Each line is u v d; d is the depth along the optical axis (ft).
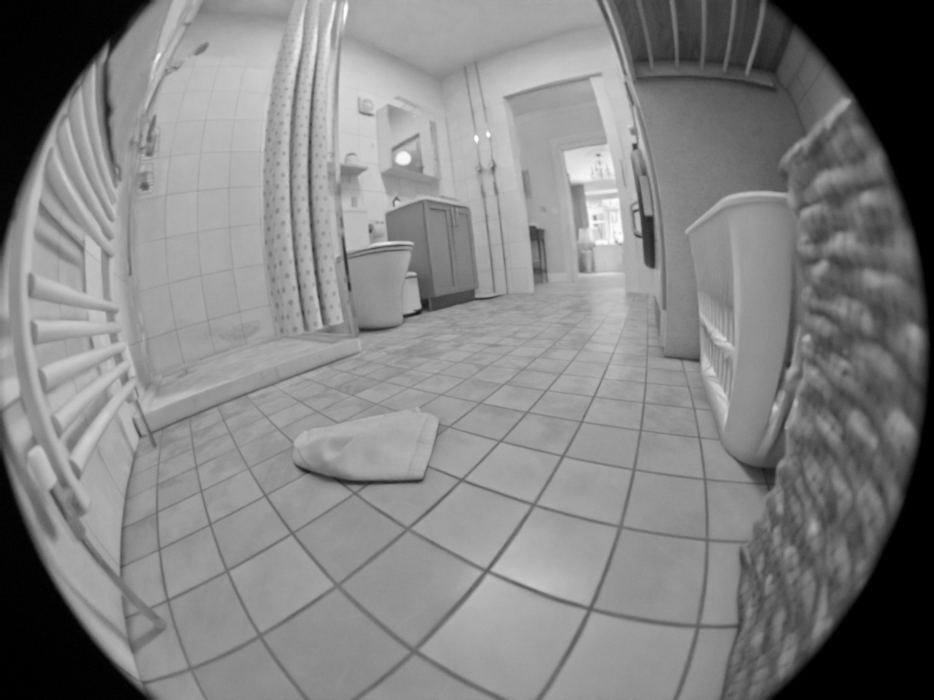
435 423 1.554
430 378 2.360
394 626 0.502
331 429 1.594
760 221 0.511
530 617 0.505
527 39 5.258
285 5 2.187
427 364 2.742
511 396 1.860
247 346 4.331
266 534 0.789
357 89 5.244
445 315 5.816
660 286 2.123
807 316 0.302
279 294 2.764
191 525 0.720
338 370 2.857
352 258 4.550
